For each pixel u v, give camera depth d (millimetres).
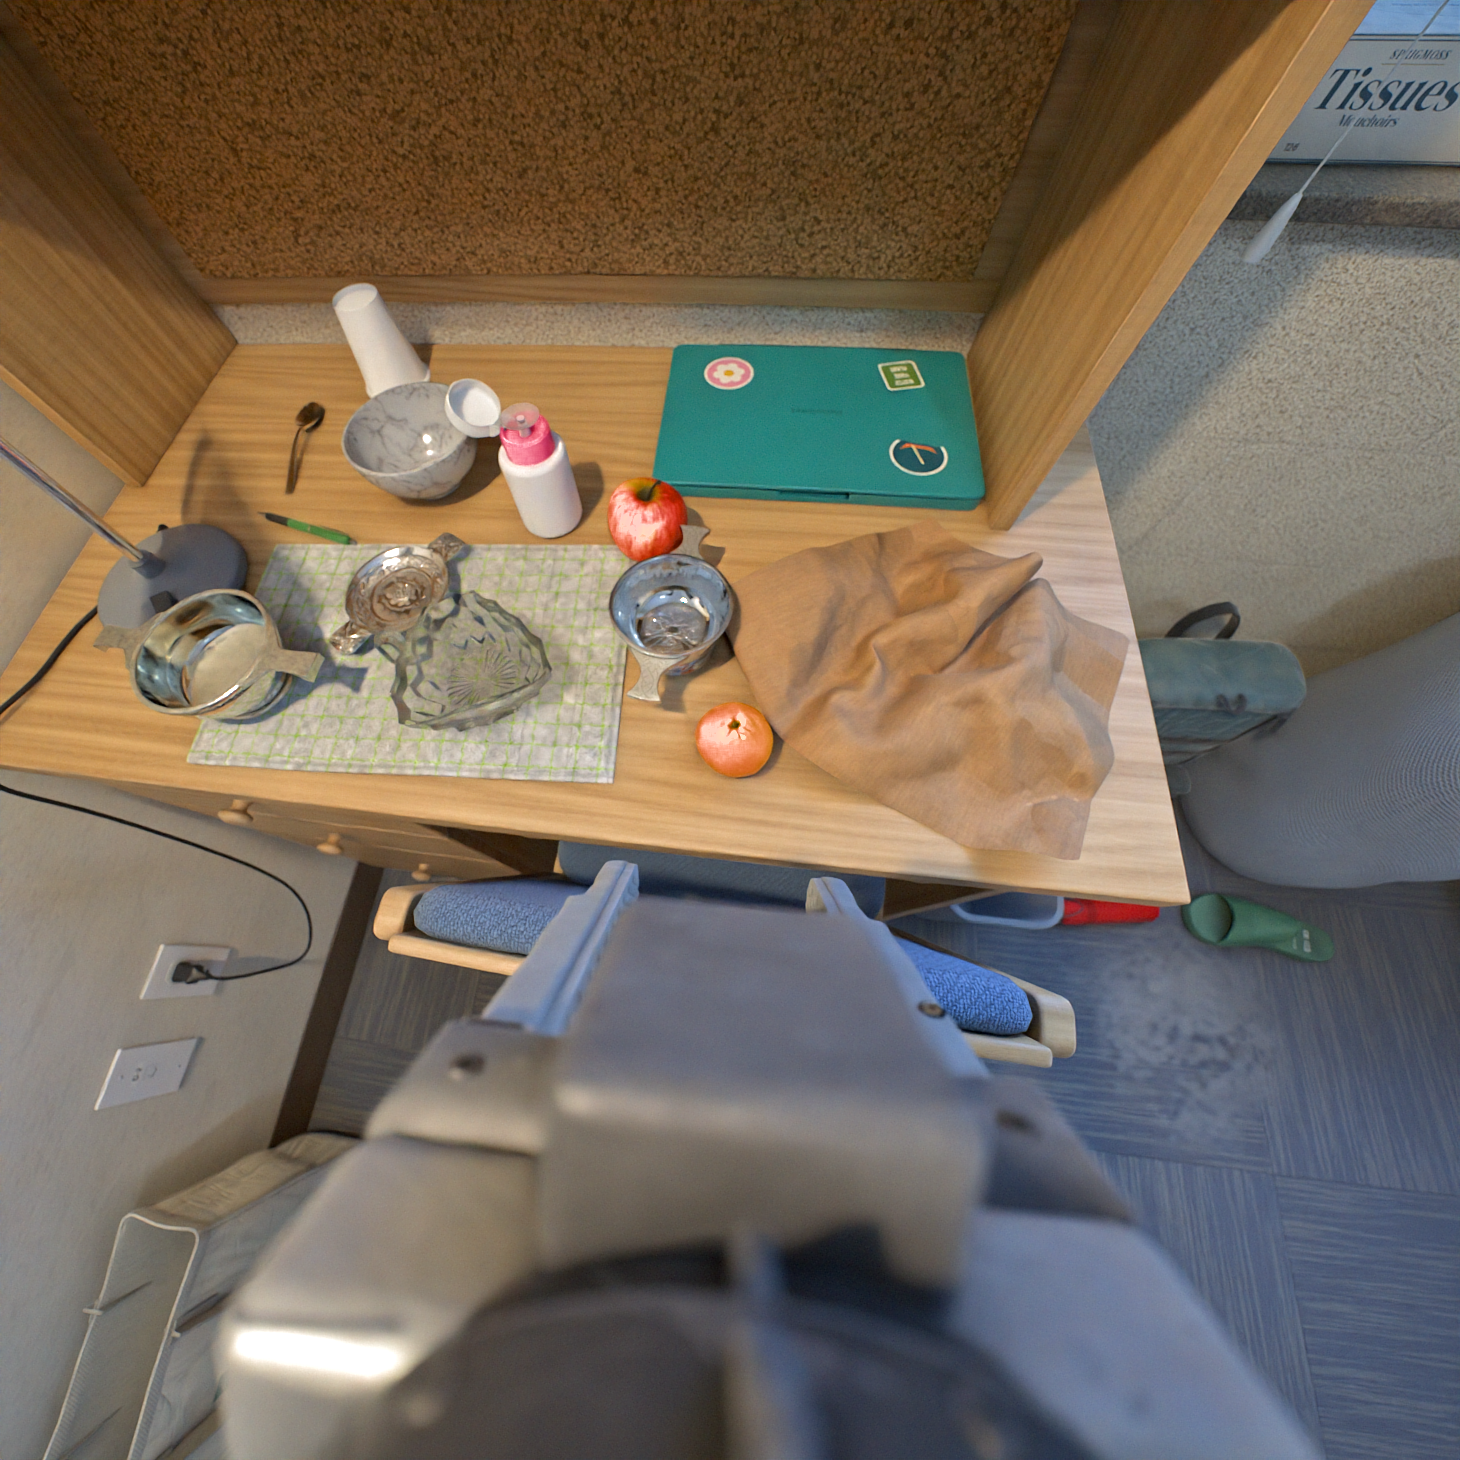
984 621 469
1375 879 916
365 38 418
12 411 505
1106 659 446
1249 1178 904
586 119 449
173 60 440
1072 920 1039
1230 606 808
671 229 515
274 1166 815
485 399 466
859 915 145
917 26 380
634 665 474
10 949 545
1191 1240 879
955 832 405
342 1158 898
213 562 521
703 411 560
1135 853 393
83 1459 611
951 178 454
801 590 438
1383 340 527
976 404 560
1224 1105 946
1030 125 418
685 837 416
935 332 585
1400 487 666
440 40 415
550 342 650
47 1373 604
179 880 725
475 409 462
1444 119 402
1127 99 346
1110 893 384
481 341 658
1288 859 940
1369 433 612
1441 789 711
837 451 529
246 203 532
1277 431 627
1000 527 504
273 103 460
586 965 113
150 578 504
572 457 572
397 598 499
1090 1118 953
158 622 443
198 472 599
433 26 408
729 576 503
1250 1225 881
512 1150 56
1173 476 702
